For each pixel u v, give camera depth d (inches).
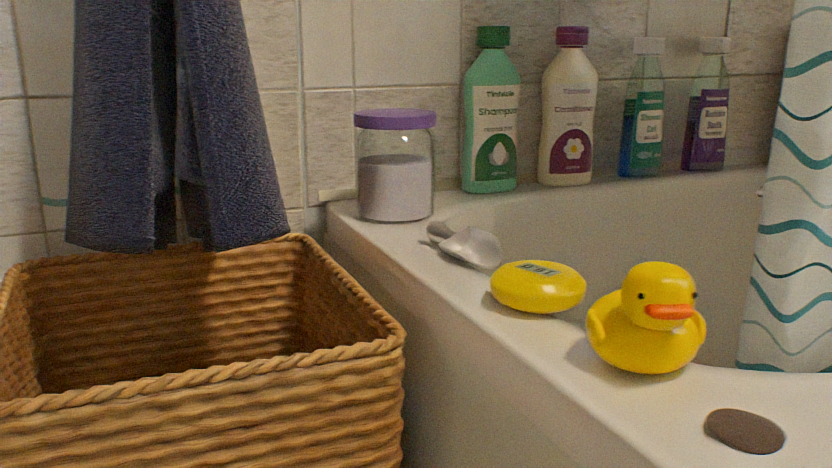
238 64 26.48
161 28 27.31
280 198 28.61
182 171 26.75
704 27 43.56
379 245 29.36
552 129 39.28
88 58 25.64
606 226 40.83
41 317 32.08
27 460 19.90
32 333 31.51
